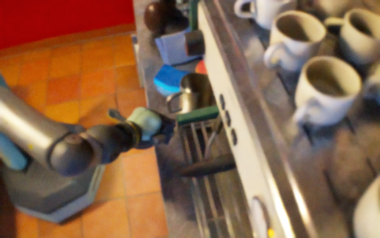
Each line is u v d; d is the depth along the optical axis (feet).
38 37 7.873
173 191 2.575
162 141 2.280
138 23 3.890
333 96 1.199
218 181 2.211
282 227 0.977
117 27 8.244
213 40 1.518
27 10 7.194
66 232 5.251
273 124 1.039
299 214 0.973
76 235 5.225
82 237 5.214
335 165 1.073
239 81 1.314
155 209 5.540
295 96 1.264
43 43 8.056
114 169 6.021
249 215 2.056
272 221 1.047
